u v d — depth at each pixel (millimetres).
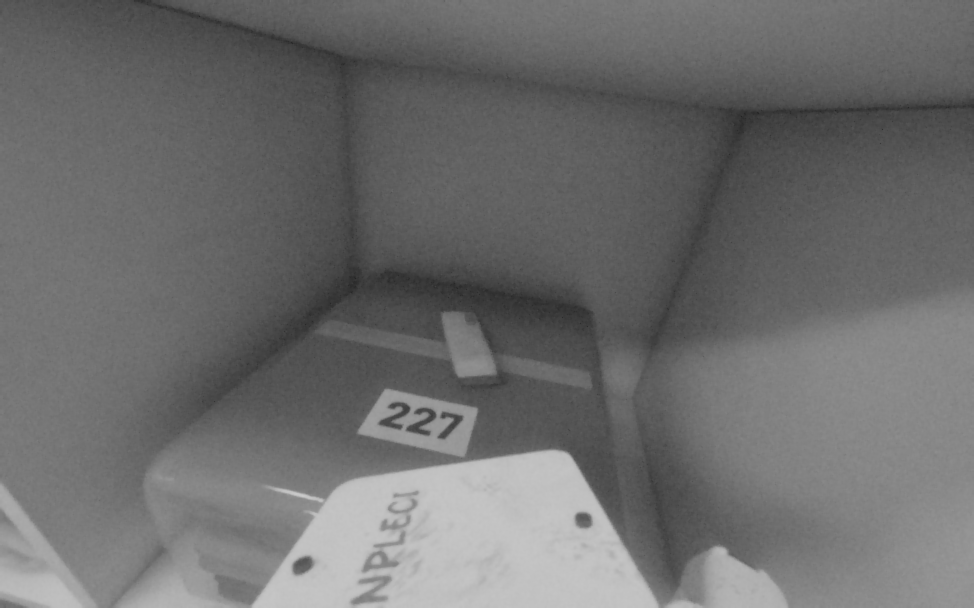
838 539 189
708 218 415
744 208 343
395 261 527
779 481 236
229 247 315
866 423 186
